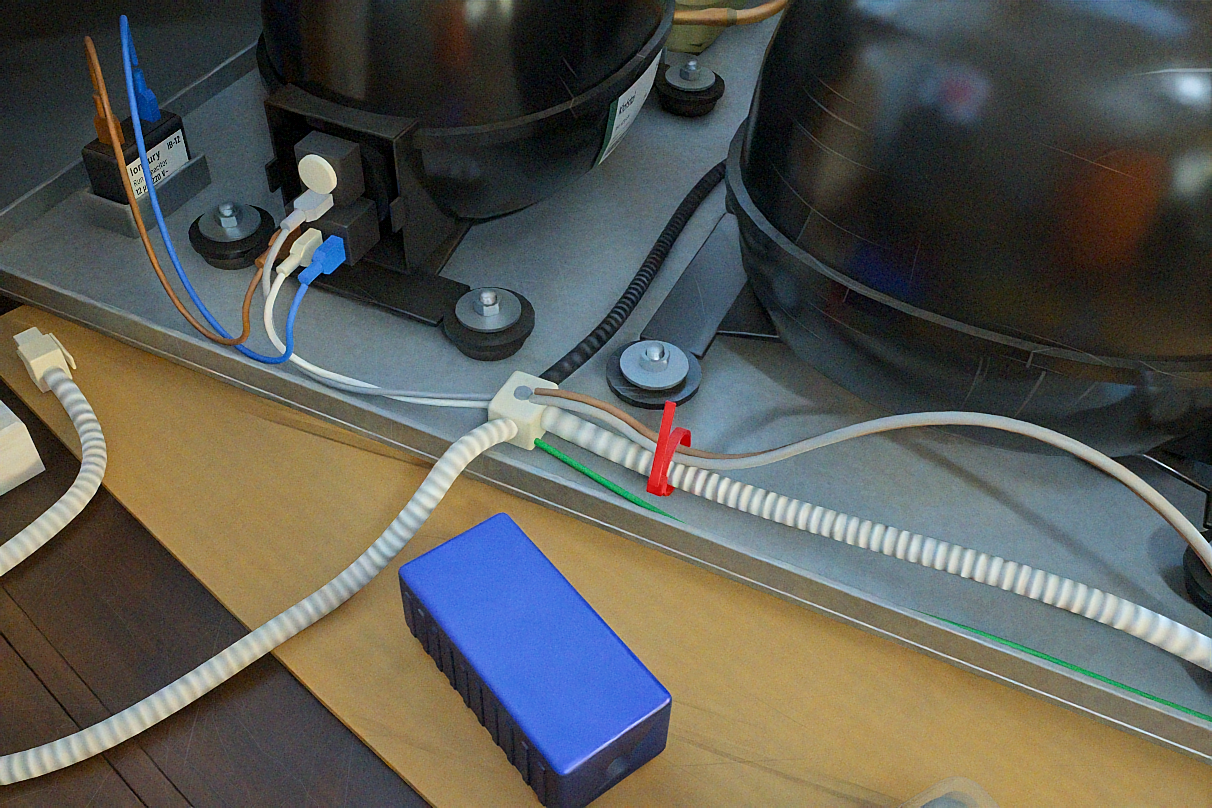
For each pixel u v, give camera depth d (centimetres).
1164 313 30.6
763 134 35.3
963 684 35.3
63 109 58.0
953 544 34.9
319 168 40.1
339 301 45.5
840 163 32.4
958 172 30.3
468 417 41.0
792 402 42.1
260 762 33.1
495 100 40.3
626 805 32.2
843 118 31.9
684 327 43.1
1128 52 28.0
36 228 48.4
